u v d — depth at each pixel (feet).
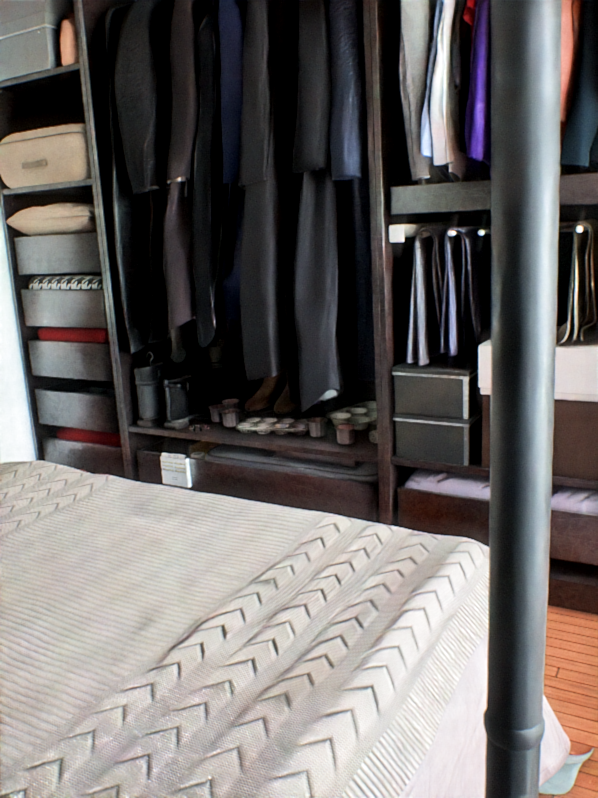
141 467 8.397
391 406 6.668
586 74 5.099
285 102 7.231
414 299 6.380
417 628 3.472
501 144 0.631
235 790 2.493
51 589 4.064
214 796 2.485
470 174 6.402
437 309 6.535
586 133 5.122
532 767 0.768
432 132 5.775
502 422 0.687
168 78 7.366
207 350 9.349
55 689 3.152
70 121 9.310
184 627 3.607
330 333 6.612
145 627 3.624
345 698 2.902
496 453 0.702
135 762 2.684
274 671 3.193
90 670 3.282
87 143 7.717
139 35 7.056
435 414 6.446
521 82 0.608
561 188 5.478
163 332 7.887
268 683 3.096
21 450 9.092
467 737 3.500
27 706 3.042
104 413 8.498
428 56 5.806
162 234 7.697
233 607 3.776
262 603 3.801
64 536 4.781
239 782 2.528
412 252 6.873
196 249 7.113
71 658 3.383
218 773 2.593
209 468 7.880
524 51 0.601
